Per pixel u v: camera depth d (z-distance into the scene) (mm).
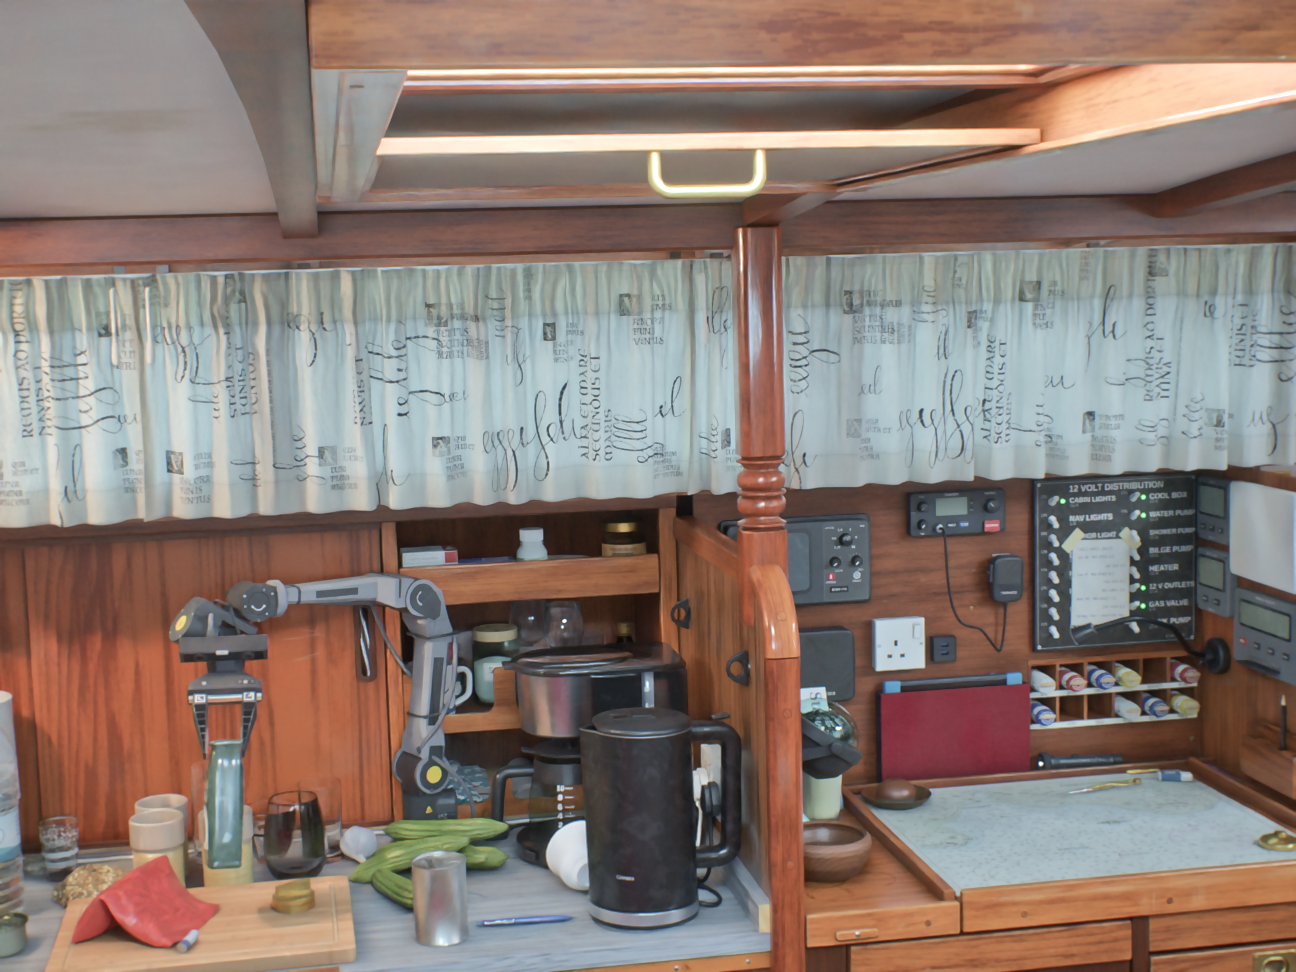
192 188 2062
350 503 2609
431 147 1258
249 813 2620
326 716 2882
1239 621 2927
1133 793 2918
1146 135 1184
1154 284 2754
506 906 2530
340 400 2587
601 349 2618
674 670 2674
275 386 2552
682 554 2902
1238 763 2994
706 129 1754
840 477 2721
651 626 3084
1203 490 3025
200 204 2196
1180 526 3061
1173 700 3117
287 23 754
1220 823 2747
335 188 1514
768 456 2407
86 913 2368
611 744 2409
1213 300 2776
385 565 2864
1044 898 2445
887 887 2505
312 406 2562
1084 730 3087
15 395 2491
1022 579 3002
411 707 2809
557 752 2708
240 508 2567
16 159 1784
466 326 2599
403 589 2726
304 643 2863
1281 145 2076
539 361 2613
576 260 2673
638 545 2967
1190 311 2766
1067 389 2758
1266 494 2805
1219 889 2489
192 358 2527
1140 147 2043
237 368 2547
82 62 1205
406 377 2586
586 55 724
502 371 2614
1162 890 2475
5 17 993
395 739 2897
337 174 1337
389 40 710
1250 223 2521
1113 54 762
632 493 2664
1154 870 2540
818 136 1305
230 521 2799
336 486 2596
